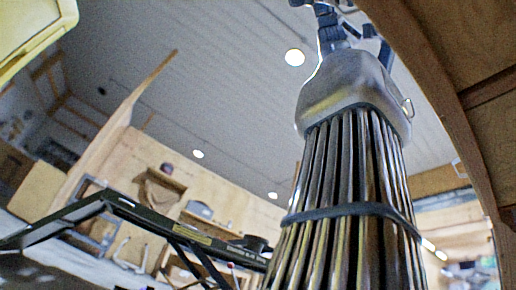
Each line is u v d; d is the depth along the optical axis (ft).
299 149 17.811
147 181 10.752
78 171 7.361
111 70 15.231
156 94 16.494
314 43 10.217
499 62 0.838
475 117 1.168
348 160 1.554
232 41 11.256
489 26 0.734
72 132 17.838
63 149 16.839
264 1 9.047
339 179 1.611
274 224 15.127
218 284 3.481
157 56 13.211
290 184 23.213
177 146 22.730
